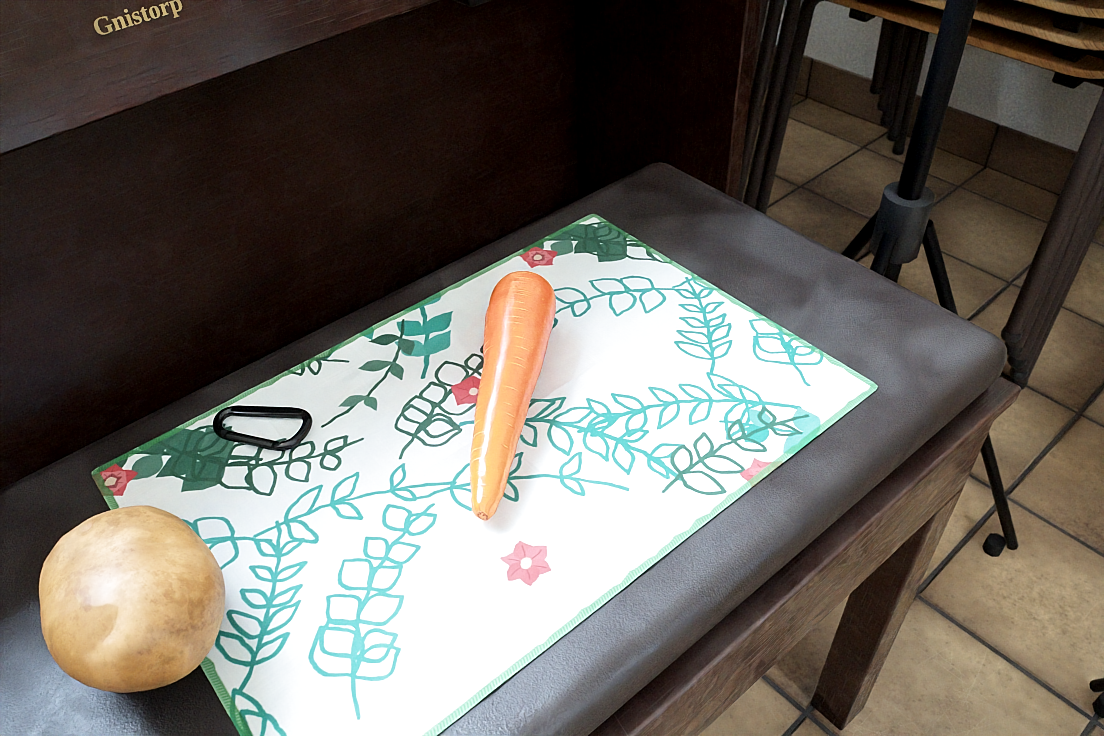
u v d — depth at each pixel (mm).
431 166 1153
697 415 506
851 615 765
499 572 434
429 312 584
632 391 522
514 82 1177
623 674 398
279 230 1043
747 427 498
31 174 824
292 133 990
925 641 942
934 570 1008
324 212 1074
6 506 478
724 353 543
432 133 1126
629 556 437
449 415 514
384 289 1206
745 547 441
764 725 882
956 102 1621
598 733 413
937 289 779
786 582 468
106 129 850
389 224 1154
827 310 571
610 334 561
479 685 390
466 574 434
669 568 432
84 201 871
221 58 544
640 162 1236
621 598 421
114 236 910
